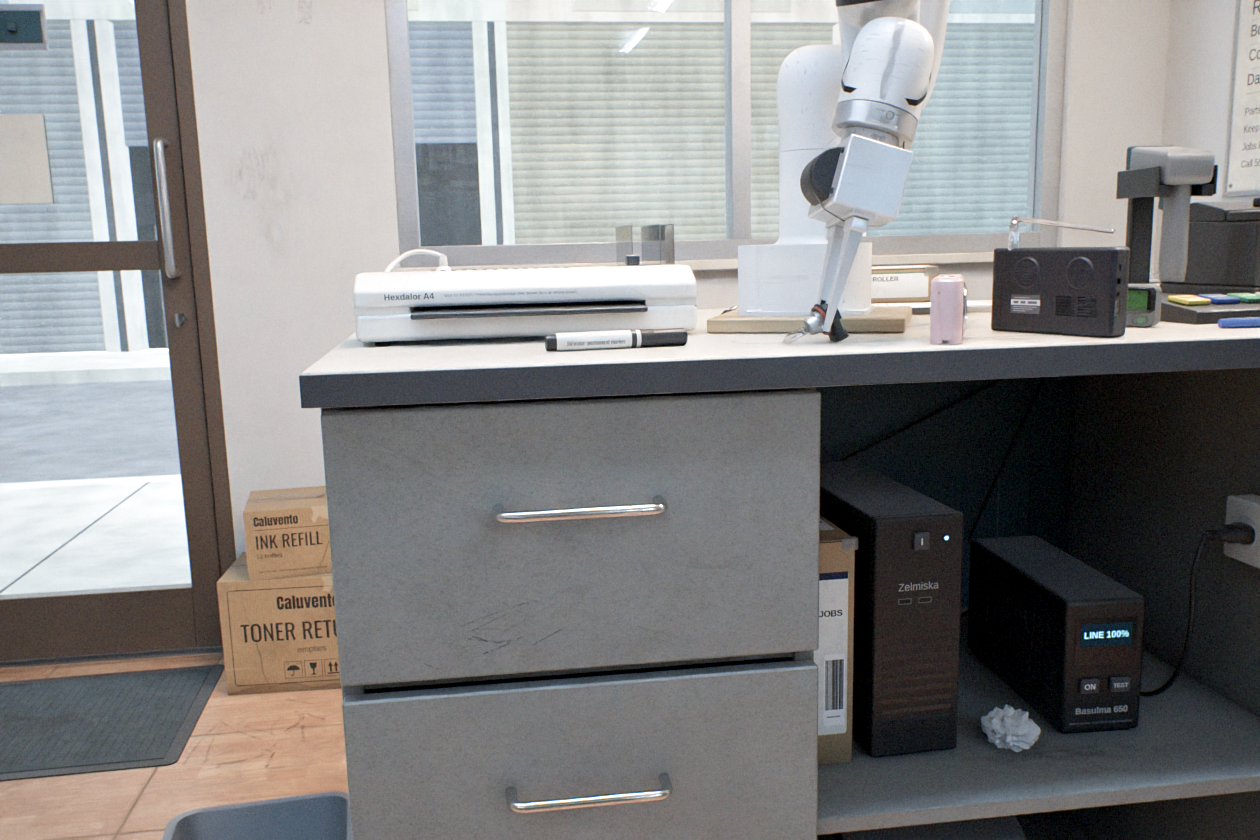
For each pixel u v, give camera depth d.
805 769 1.051
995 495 1.706
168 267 2.645
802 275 1.199
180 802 2.093
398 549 0.957
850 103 1.026
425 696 0.986
